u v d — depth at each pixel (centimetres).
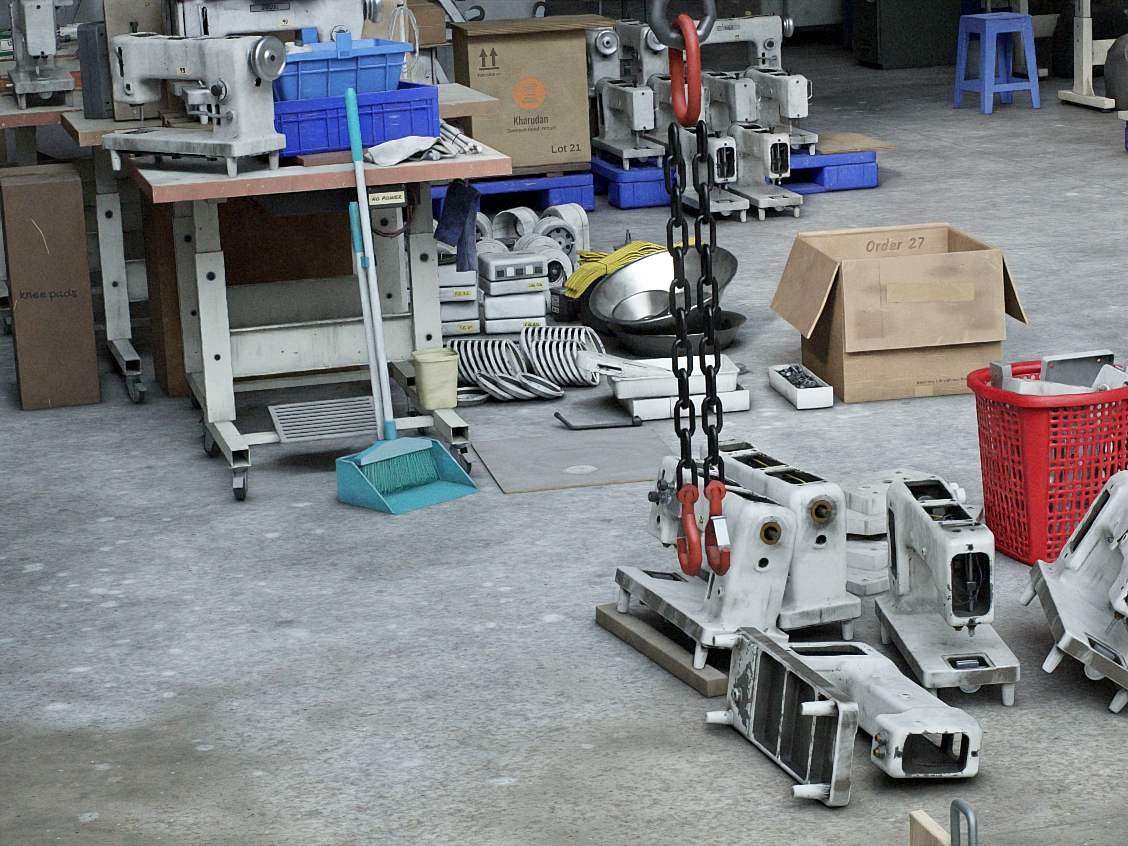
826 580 522.8
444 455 663.8
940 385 733.6
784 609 521.9
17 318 765.3
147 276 795.2
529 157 1082.8
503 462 681.3
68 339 769.8
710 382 293.1
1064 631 476.3
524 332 786.3
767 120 1134.3
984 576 486.0
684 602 519.4
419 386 688.6
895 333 725.3
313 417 681.0
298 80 664.3
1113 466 569.0
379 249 751.8
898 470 592.9
